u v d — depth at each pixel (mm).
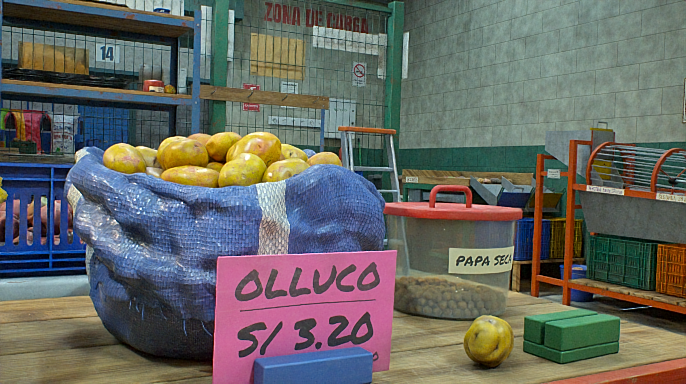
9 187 941
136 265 520
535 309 845
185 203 518
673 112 4555
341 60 7652
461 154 6631
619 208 4259
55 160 2887
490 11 6271
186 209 517
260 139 627
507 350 568
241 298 458
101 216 552
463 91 6617
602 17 5104
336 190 566
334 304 495
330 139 7628
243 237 504
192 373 538
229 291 453
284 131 7340
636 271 4216
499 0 6160
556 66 5518
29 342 613
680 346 680
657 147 4662
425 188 5887
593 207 4454
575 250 5162
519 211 786
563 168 5433
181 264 510
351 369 481
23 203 951
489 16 6283
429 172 6352
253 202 510
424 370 567
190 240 511
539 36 5697
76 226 568
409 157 7467
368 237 592
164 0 3574
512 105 5983
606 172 4716
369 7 4179
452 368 576
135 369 543
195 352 553
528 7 5821
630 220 4218
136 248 529
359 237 591
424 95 7222
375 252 508
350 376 481
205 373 539
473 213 743
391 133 4161
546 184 5598
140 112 14351
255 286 462
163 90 3215
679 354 648
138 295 537
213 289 506
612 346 640
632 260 4244
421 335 689
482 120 6351
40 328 665
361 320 508
